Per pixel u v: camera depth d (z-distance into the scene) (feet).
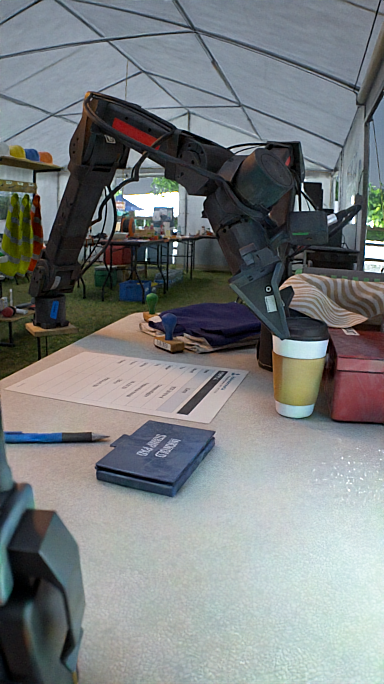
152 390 2.117
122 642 0.767
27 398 1.952
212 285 25.950
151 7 12.396
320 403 2.021
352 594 0.900
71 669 0.522
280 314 1.745
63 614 0.609
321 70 12.521
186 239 24.884
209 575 0.970
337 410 1.799
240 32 12.028
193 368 2.459
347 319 2.394
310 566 0.999
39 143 27.782
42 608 0.512
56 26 15.668
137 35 12.988
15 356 11.481
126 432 1.684
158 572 0.974
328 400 1.937
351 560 1.014
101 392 2.064
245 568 0.996
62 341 13.106
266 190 1.807
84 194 2.650
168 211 37.795
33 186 14.377
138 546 1.061
